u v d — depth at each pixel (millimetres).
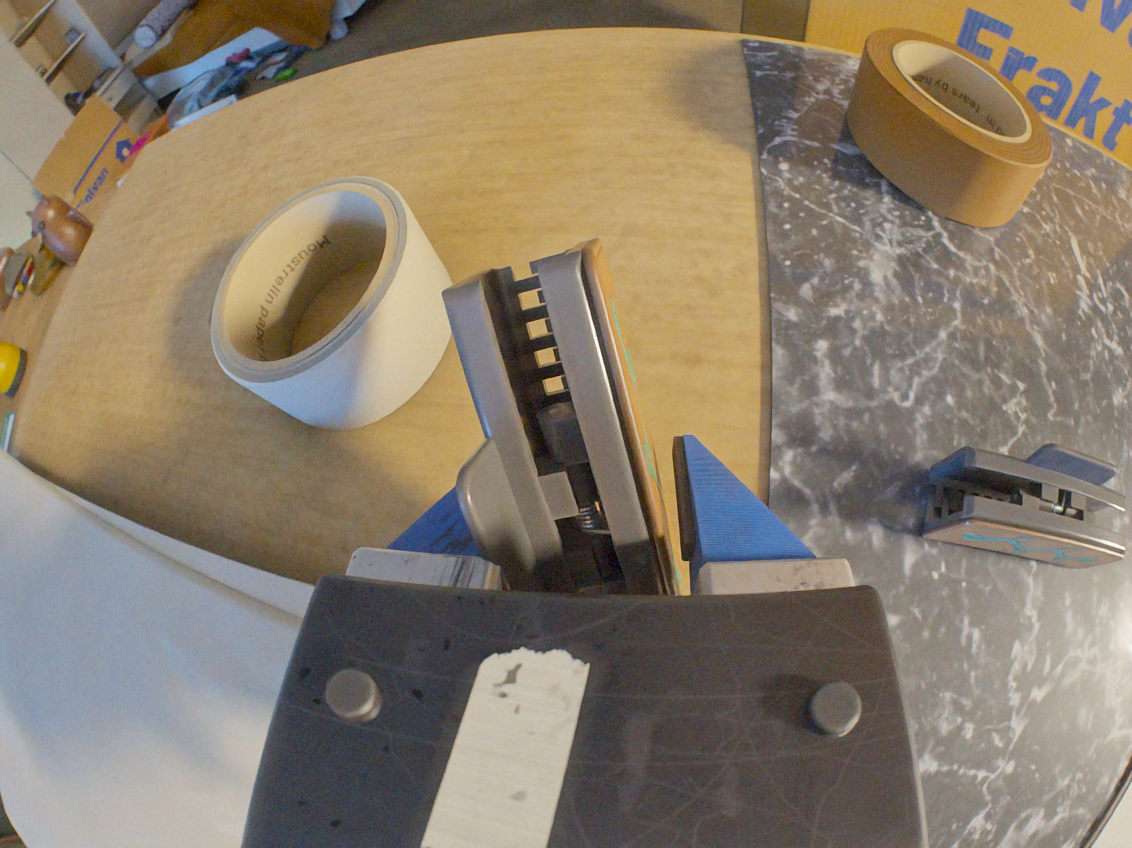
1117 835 75
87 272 298
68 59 1213
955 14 271
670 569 95
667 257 209
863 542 162
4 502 202
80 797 129
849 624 52
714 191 218
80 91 1495
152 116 1878
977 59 173
